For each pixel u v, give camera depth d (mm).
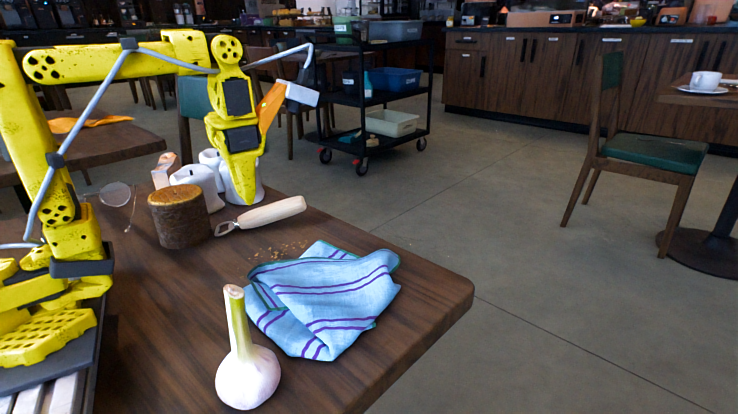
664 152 1768
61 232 338
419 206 2363
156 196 570
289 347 390
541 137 3569
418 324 431
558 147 3302
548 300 1577
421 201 2425
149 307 467
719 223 1778
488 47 3888
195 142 3678
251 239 603
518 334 1416
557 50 3474
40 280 350
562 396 1189
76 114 1420
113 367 389
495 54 3863
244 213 625
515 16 3638
